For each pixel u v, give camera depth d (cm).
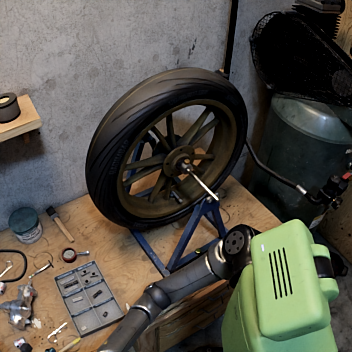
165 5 102.5
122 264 114.1
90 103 111.7
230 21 118.2
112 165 81.8
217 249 79.7
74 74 100.7
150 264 114.6
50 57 91.7
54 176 122.4
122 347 71.6
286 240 46.0
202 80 83.1
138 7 97.5
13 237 119.7
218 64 135.5
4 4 71.7
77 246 118.8
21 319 89.8
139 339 116.0
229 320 70.7
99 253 117.1
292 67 127.1
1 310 96.0
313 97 127.0
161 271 109.8
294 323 37.2
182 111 141.6
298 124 127.5
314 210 155.0
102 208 92.0
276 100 139.3
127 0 93.6
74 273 109.8
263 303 42.1
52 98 101.4
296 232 45.7
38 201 125.1
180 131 149.2
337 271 205.4
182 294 87.4
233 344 65.6
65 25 87.7
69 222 127.0
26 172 113.1
